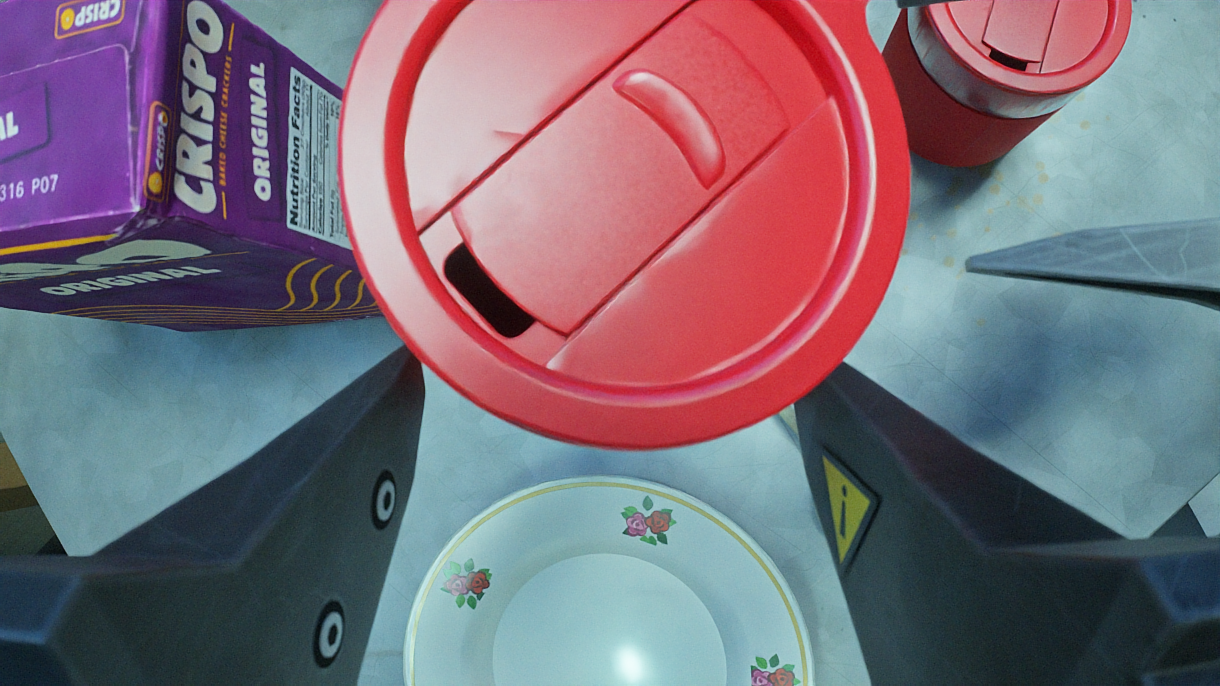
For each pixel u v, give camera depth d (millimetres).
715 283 98
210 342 387
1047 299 331
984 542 74
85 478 395
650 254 97
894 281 341
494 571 343
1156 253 94
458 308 90
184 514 79
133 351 393
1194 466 318
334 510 93
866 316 98
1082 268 99
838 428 106
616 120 97
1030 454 329
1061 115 333
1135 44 328
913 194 341
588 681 347
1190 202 323
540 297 94
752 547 324
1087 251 99
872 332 341
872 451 96
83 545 394
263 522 79
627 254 97
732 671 335
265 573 78
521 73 95
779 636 322
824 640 339
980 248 336
